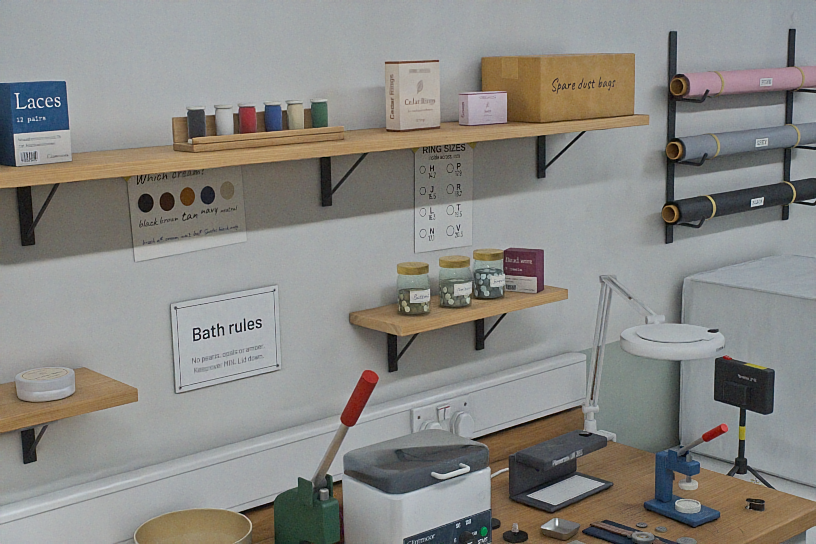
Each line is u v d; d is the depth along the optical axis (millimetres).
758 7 2939
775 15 2990
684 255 2874
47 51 1789
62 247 1845
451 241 2371
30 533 1825
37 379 1712
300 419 2187
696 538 2111
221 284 2040
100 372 1914
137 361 1955
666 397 2901
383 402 2312
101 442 1931
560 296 2377
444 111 2317
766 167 3050
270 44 2041
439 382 2402
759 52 2966
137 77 1890
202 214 1996
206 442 2061
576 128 2269
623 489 2344
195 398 2035
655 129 2741
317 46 2105
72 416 1706
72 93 1823
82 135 1842
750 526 2157
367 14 2167
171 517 1962
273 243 2098
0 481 1829
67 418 1887
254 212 2064
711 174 2902
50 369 1763
